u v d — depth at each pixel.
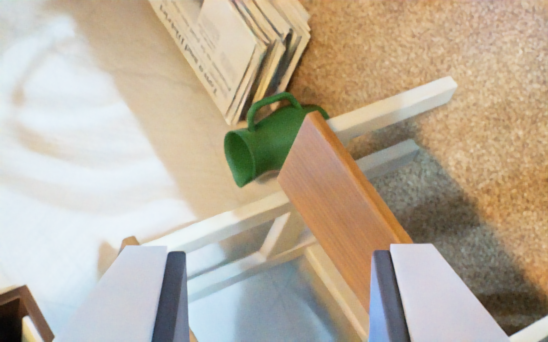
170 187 1.883
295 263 1.862
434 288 0.109
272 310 1.798
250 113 1.784
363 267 1.463
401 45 1.656
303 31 1.833
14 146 1.846
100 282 0.111
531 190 1.522
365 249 1.445
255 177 1.810
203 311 1.763
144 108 1.965
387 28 1.671
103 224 1.806
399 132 1.730
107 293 0.108
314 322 1.806
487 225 1.624
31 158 1.841
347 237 1.472
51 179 1.828
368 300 1.479
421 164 1.709
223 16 1.835
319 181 1.486
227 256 1.834
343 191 1.445
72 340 0.100
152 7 2.109
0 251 1.727
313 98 1.901
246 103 1.928
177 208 1.862
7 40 1.970
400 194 1.780
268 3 1.837
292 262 1.862
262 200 1.564
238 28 1.807
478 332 0.101
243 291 1.804
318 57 1.848
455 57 1.565
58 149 1.866
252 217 1.549
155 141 1.930
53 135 1.880
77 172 1.850
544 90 1.440
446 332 0.101
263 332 1.770
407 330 0.104
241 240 1.860
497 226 1.606
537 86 1.448
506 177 1.556
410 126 1.702
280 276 1.840
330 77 1.838
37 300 1.696
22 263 1.726
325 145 1.445
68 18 2.037
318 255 1.774
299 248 1.766
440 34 1.575
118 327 0.102
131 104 1.962
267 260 1.732
